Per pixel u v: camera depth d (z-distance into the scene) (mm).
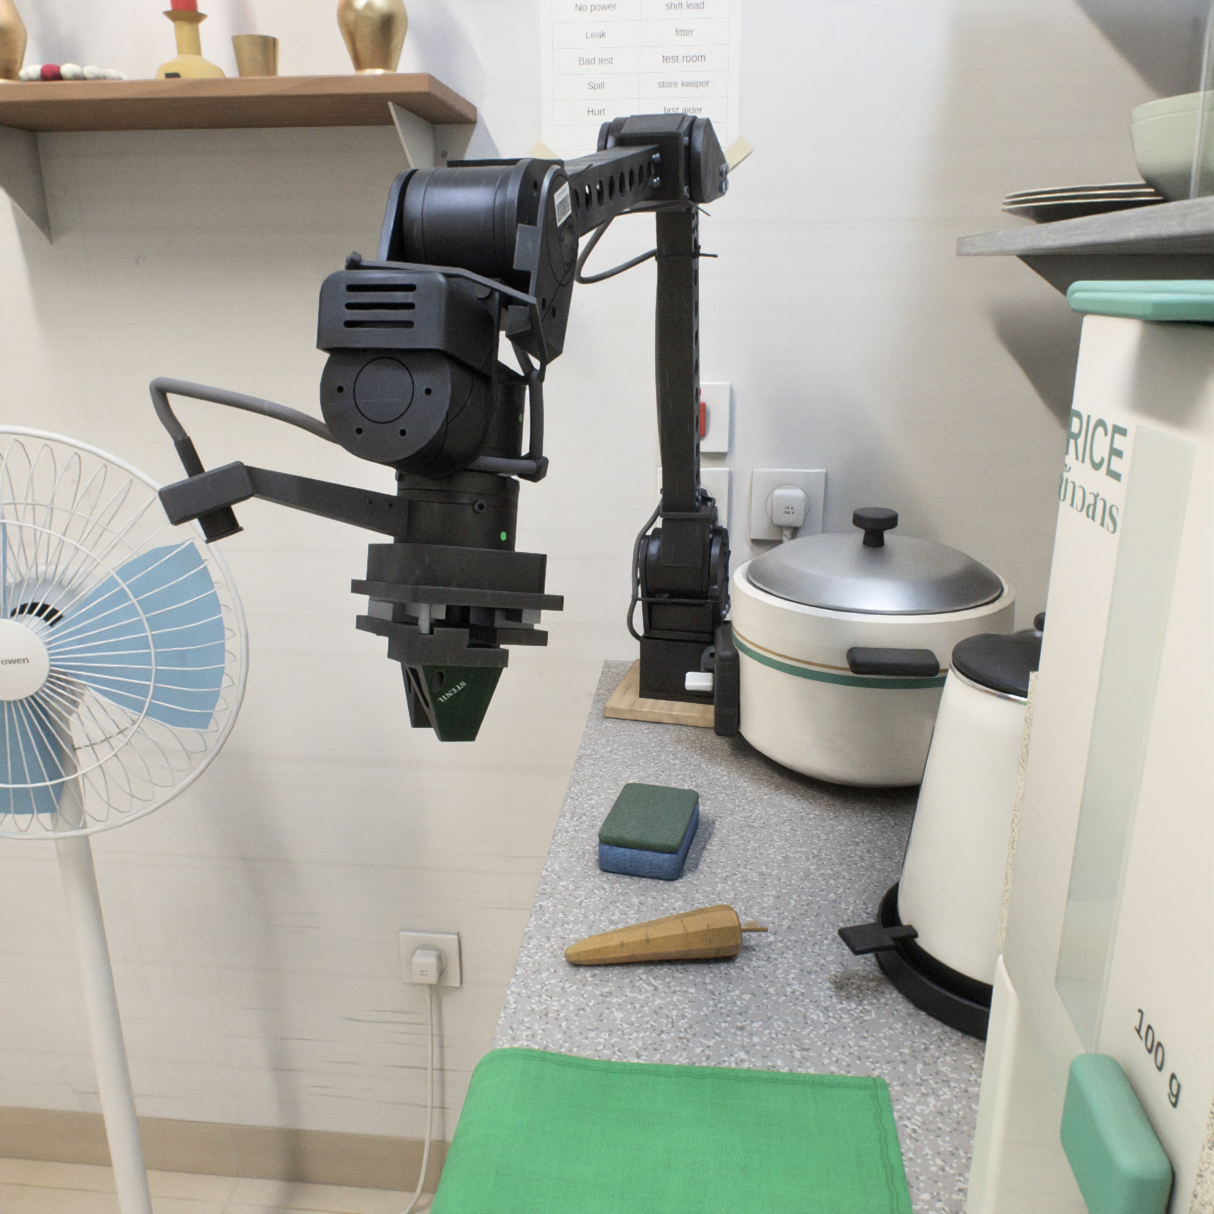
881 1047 634
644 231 1156
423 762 1380
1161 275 1004
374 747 1381
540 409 480
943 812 653
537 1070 607
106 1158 1643
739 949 713
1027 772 419
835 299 1156
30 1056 1600
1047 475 1189
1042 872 397
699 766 999
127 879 1484
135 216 1208
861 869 824
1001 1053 452
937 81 1083
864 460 1205
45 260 1234
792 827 888
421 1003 1495
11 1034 1591
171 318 1239
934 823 662
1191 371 284
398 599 454
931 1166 549
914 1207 525
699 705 1105
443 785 1387
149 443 1288
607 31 1099
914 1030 648
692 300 942
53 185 1207
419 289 404
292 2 1124
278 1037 1540
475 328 430
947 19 1065
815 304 1160
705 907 727
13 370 1278
